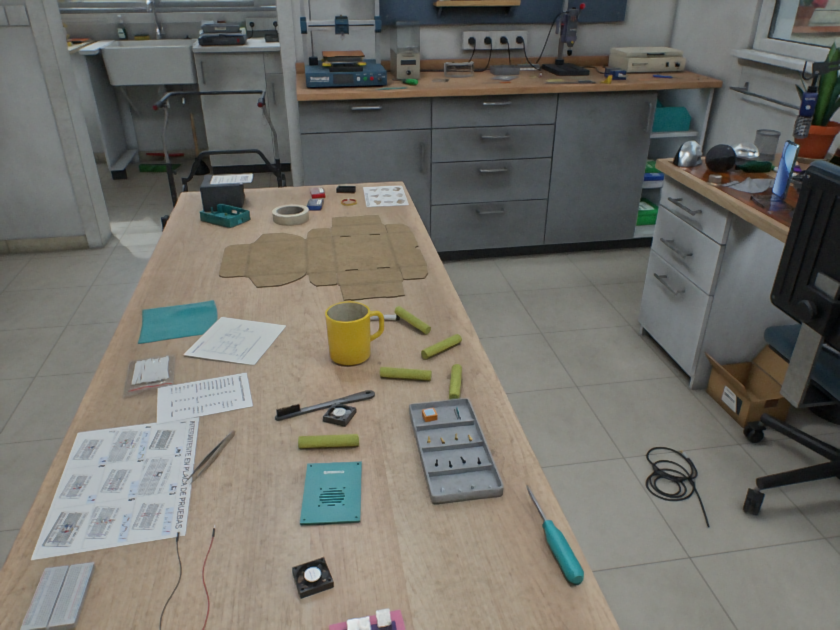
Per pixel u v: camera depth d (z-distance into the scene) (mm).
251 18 4764
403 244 1672
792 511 1881
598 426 2223
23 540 827
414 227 1786
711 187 2129
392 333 1282
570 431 2200
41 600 739
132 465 948
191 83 4496
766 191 2085
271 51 4417
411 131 3026
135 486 910
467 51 3435
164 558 802
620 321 2865
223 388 1117
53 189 3418
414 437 1004
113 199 4318
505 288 3152
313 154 3001
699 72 3349
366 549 814
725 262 2169
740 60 3028
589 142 3194
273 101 4569
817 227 1588
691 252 2307
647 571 1698
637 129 3204
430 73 3329
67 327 2821
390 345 1242
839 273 1532
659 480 1993
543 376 2489
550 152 3185
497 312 2938
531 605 743
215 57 4378
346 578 776
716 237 2156
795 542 1782
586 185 3299
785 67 2668
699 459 2077
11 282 3213
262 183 4623
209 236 1729
